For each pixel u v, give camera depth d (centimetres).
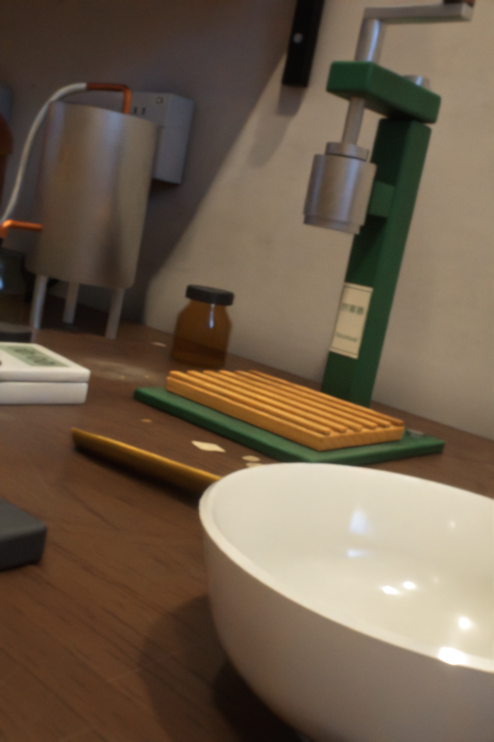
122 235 71.6
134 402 52.3
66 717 19.8
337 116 72.3
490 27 63.1
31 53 103.2
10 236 106.1
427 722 16.4
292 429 46.6
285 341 75.9
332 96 72.7
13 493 33.2
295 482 26.4
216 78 82.1
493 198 62.7
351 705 16.9
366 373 56.8
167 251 86.6
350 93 49.5
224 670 23.1
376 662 16.3
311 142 74.2
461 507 27.0
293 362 75.2
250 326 78.7
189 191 84.5
